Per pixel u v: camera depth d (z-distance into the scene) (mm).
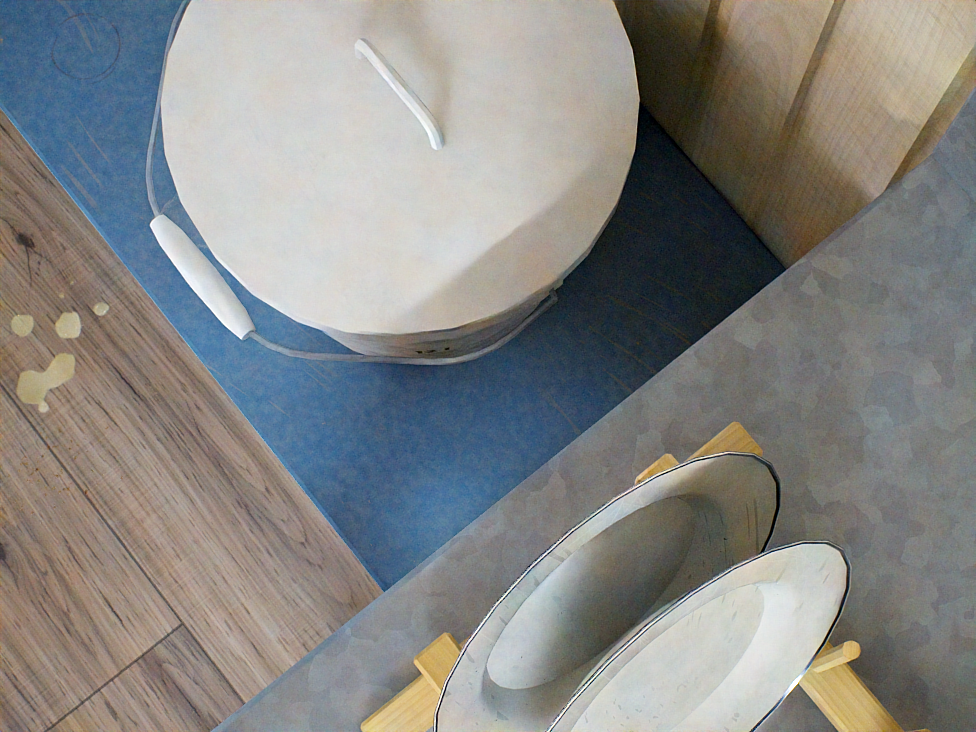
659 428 1021
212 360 1443
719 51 1293
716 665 921
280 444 1428
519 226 1187
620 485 1014
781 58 1188
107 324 1925
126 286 1934
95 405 1906
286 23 1217
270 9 1220
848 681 960
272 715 989
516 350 1442
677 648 875
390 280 1180
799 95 1212
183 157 1201
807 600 903
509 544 1008
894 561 1004
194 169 1199
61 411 1905
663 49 1366
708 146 1426
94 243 1944
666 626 815
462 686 845
